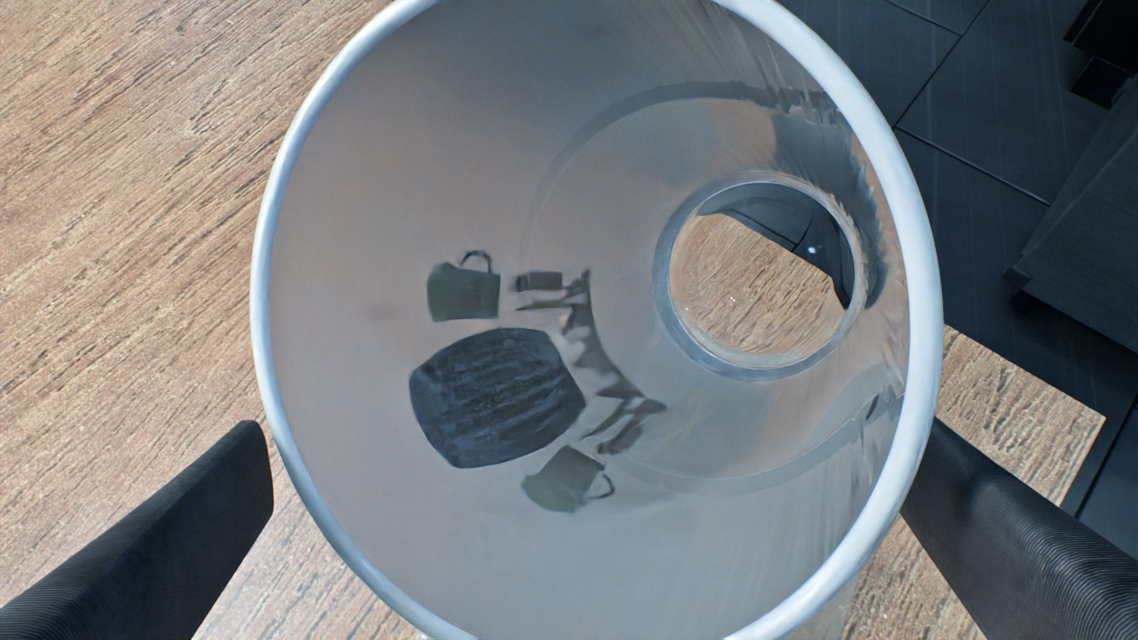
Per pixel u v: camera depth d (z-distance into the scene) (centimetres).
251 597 54.9
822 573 9.3
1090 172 124.5
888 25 187.3
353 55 11.1
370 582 11.7
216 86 74.5
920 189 167.7
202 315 64.4
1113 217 120.4
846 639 52.5
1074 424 58.2
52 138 72.6
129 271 66.3
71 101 74.4
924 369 8.6
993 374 60.0
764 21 9.0
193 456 59.4
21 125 73.3
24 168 71.2
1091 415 58.4
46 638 7.4
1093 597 7.3
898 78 180.5
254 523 11.7
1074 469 56.8
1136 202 116.3
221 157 71.0
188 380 62.0
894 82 180.0
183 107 73.6
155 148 71.7
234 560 11.0
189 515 9.9
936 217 164.7
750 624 9.7
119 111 73.7
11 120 73.6
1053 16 186.7
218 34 77.3
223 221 68.1
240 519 11.2
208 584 10.2
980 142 172.2
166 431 60.3
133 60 76.3
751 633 9.6
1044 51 182.3
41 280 66.2
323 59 75.5
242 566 55.8
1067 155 170.1
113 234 67.9
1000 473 9.3
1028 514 8.5
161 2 79.4
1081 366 149.9
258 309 12.1
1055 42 183.4
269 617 54.3
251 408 60.8
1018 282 140.3
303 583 55.2
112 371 62.5
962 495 9.6
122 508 57.9
